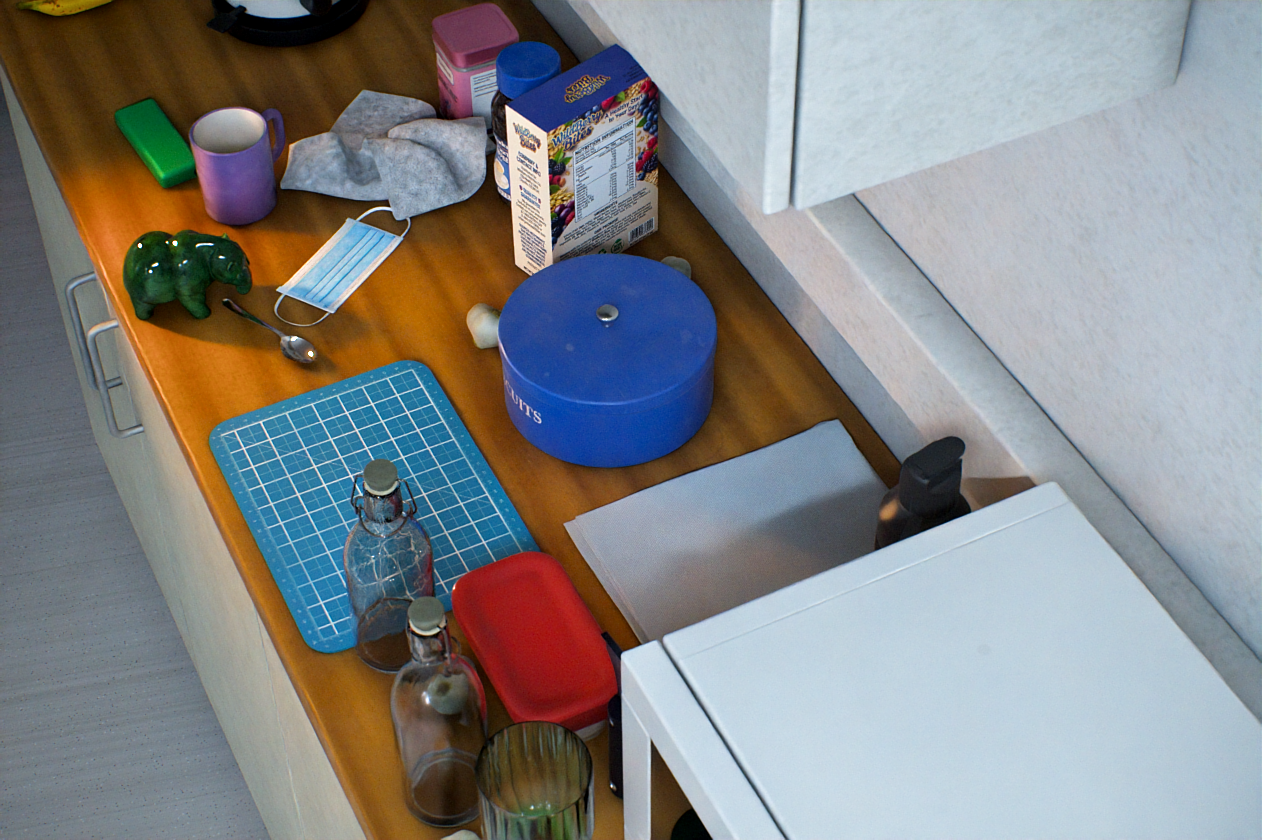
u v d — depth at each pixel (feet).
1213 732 4.621
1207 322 4.691
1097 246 5.008
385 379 6.649
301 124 7.566
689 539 6.172
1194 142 4.514
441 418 6.529
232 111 7.133
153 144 7.381
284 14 7.827
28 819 9.032
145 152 7.359
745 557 6.122
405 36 7.929
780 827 4.489
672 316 6.431
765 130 4.008
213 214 7.171
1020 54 4.162
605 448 6.329
